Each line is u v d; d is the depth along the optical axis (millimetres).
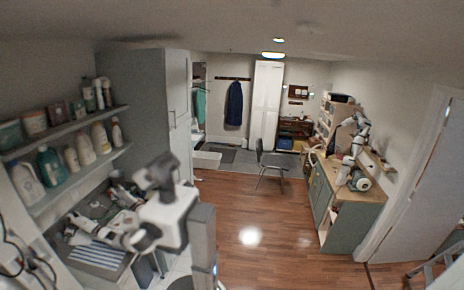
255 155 4588
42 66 962
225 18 822
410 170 1465
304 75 4162
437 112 1208
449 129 1203
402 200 1581
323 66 4006
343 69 3210
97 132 1344
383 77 1963
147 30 1119
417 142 1392
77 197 1403
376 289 1671
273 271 1985
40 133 883
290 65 4113
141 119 1557
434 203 1518
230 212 2853
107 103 1394
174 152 1730
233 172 3876
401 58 1351
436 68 1145
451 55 689
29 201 836
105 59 1368
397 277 1761
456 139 1224
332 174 2225
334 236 2047
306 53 2653
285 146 4663
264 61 3832
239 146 5017
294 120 4323
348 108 2510
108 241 976
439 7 279
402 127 1628
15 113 859
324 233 2358
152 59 1330
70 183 1071
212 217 992
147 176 812
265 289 1786
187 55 1683
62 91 1161
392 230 1724
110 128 1639
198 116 3399
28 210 816
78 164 1196
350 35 901
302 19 727
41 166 934
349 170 1906
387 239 1775
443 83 1091
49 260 910
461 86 920
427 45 672
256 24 929
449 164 1328
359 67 2581
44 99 1036
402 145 1614
